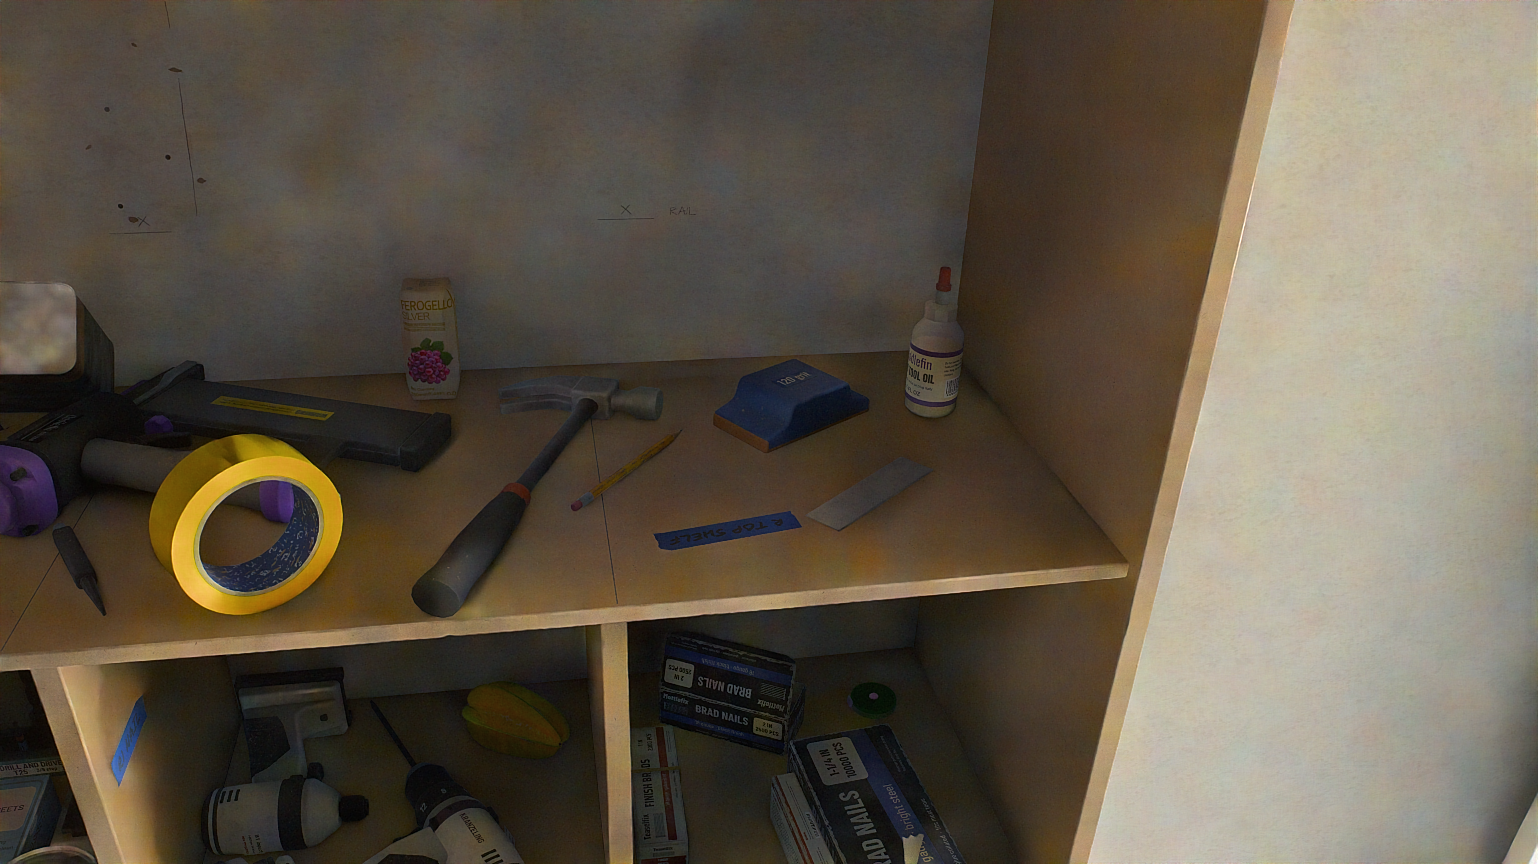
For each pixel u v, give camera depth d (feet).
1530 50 3.711
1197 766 5.065
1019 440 3.227
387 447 2.870
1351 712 5.116
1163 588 4.508
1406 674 5.073
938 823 3.357
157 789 2.973
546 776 3.687
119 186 3.039
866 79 3.321
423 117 3.121
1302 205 3.815
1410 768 5.412
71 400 2.922
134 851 2.774
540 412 3.251
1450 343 4.227
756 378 3.219
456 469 2.946
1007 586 2.650
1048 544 2.752
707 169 3.352
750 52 3.218
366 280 3.300
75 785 2.571
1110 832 5.157
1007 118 3.237
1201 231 2.327
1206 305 2.351
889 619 4.295
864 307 3.666
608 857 3.103
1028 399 3.215
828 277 3.592
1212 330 2.383
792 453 3.101
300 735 3.577
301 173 3.124
